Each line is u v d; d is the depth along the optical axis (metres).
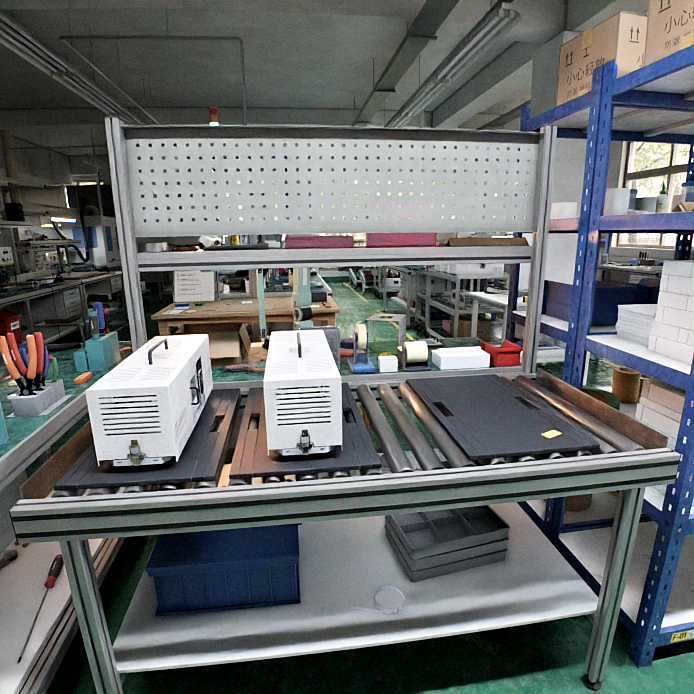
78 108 6.569
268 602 1.206
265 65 5.179
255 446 1.073
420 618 1.166
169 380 0.950
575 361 1.520
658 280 1.836
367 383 1.568
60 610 1.191
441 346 2.008
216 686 1.229
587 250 1.429
